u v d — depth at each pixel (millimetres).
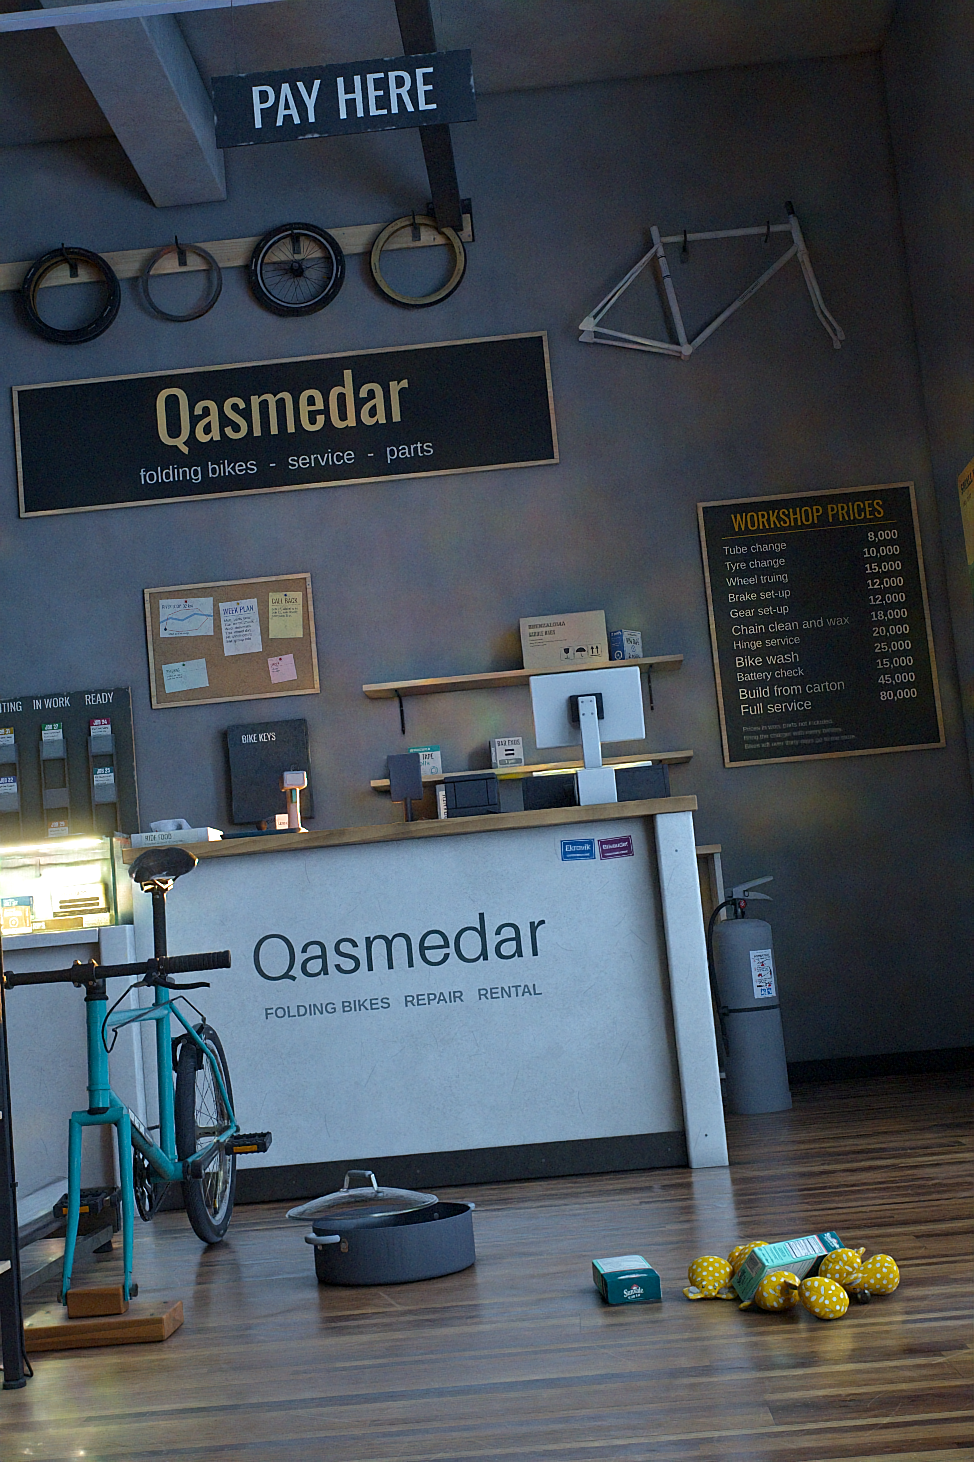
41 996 4741
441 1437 2235
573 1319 2860
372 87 4744
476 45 6760
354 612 6931
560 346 7014
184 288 7117
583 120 7117
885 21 6864
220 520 7000
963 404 6301
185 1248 3983
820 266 7001
